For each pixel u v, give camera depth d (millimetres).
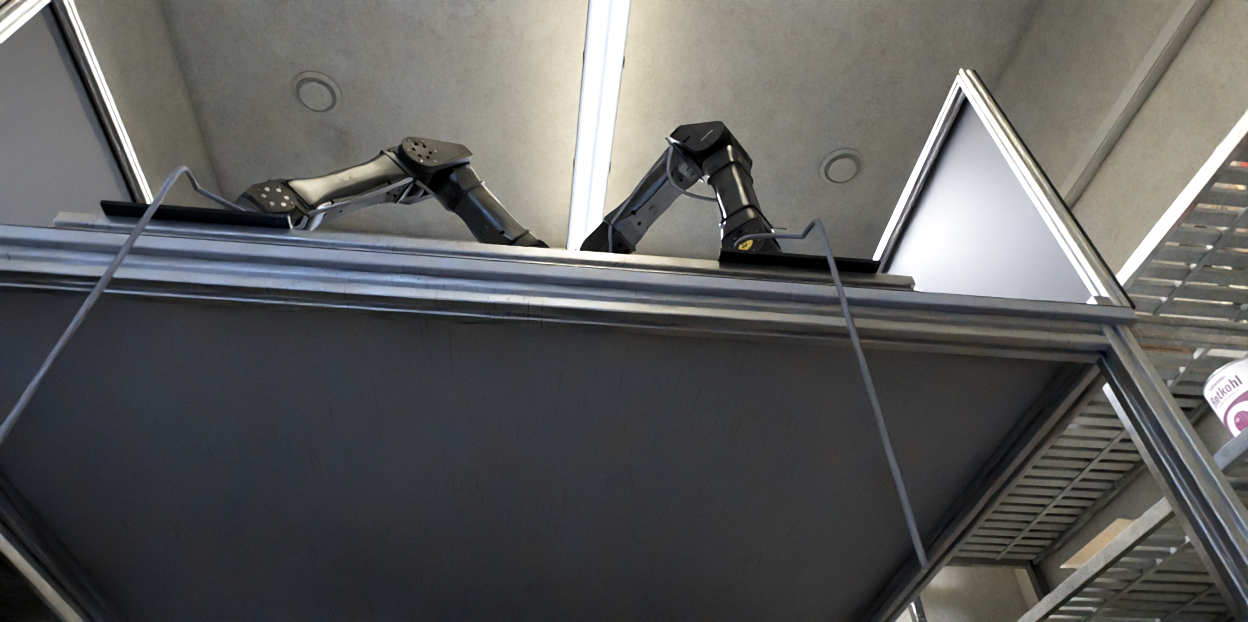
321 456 1030
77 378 903
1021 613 2654
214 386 919
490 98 3095
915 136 3272
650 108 3145
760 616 1440
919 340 848
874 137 3270
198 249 768
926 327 832
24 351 867
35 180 1130
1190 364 1875
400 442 1011
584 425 993
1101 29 2520
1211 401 1493
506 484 1090
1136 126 2335
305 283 767
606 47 2581
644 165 3345
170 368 894
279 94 3061
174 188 2989
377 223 3541
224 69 2979
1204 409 1988
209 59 2948
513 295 790
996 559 2600
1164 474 767
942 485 1120
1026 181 1070
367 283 787
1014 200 1128
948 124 1324
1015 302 864
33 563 1154
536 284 806
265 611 1373
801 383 942
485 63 2987
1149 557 1661
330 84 3020
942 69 3051
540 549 1231
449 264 797
